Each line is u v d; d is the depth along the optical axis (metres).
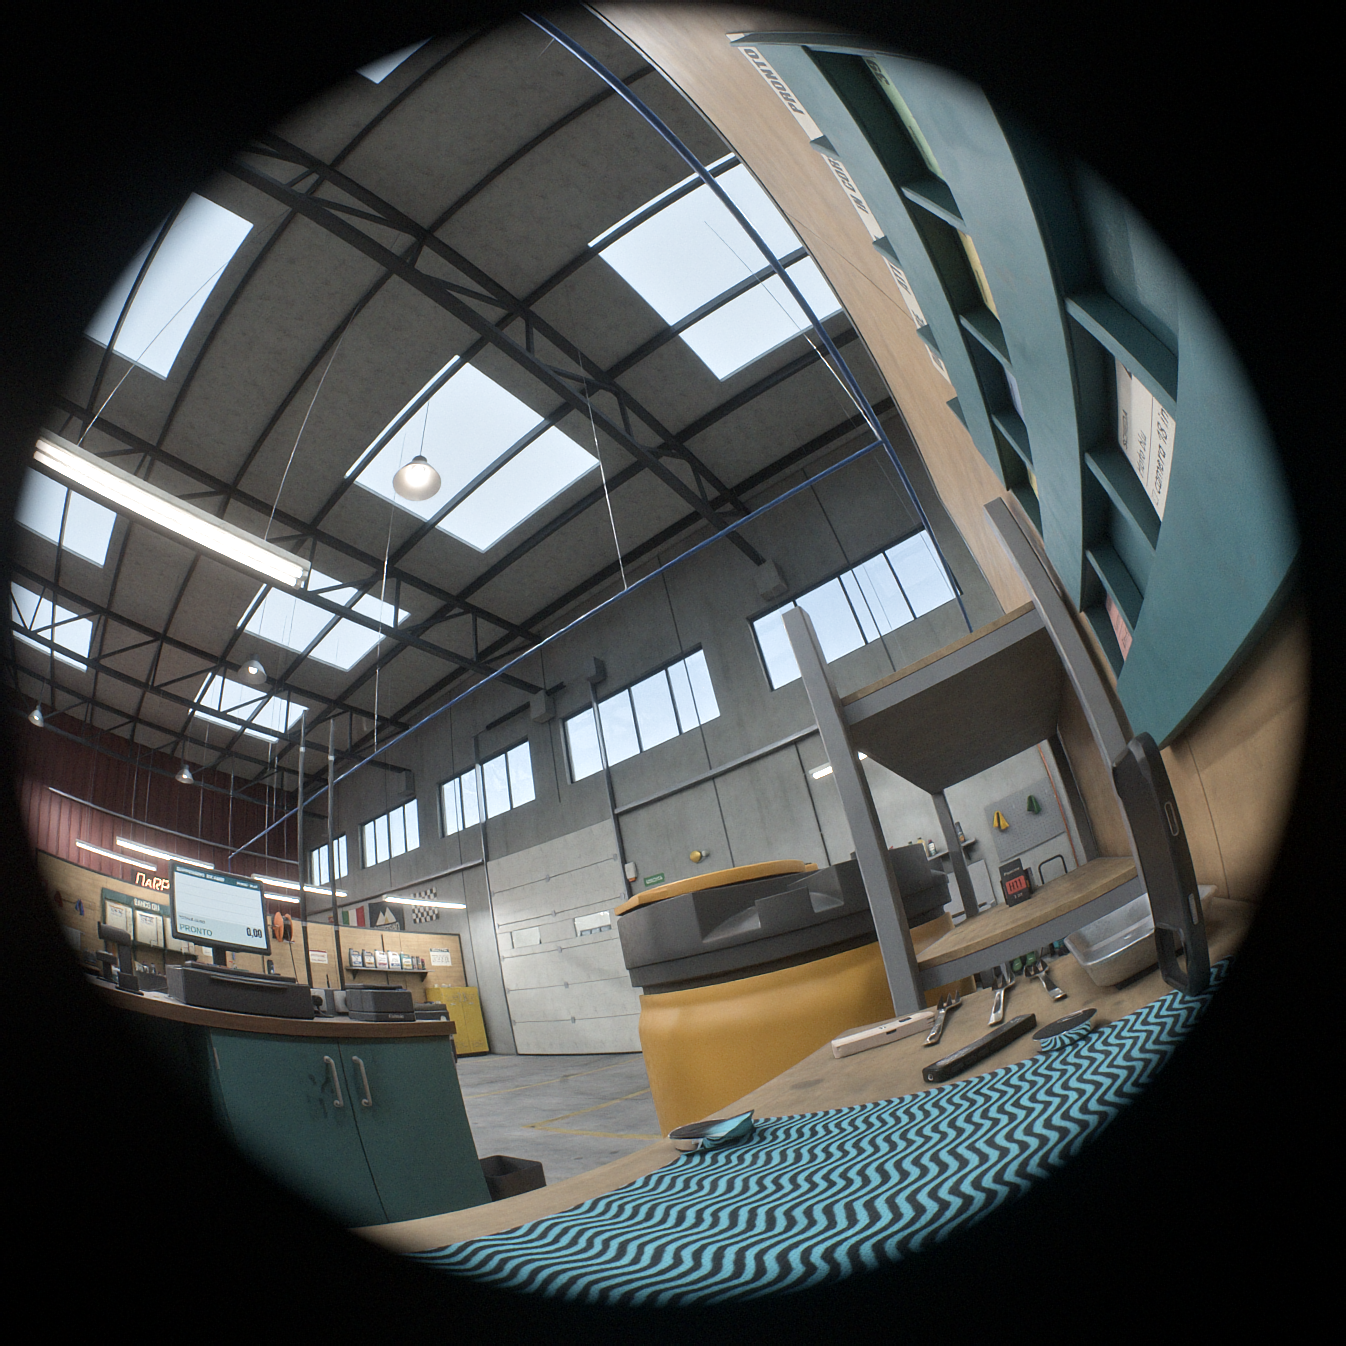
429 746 11.097
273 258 3.772
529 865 8.501
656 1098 1.246
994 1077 0.223
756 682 7.365
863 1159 0.182
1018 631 0.717
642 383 6.363
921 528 6.715
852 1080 0.343
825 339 1.975
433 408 6.081
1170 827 0.196
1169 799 0.201
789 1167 0.200
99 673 7.946
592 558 8.838
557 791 8.728
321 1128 0.949
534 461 7.124
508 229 4.394
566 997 7.320
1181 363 0.123
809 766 6.596
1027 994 0.385
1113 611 0.443
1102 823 0.983
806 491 7.806
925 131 0.176
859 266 0.709
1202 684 0.227
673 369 6.262
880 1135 0.207
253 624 8.338
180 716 9.943
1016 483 0.575
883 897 0.682
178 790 11.059
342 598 8.413
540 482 7.445
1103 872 0.671
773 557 7.797
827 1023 1.052
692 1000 1.224
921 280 0.393
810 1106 0.306
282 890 12.480
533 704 9.299
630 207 4.432
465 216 4.149
